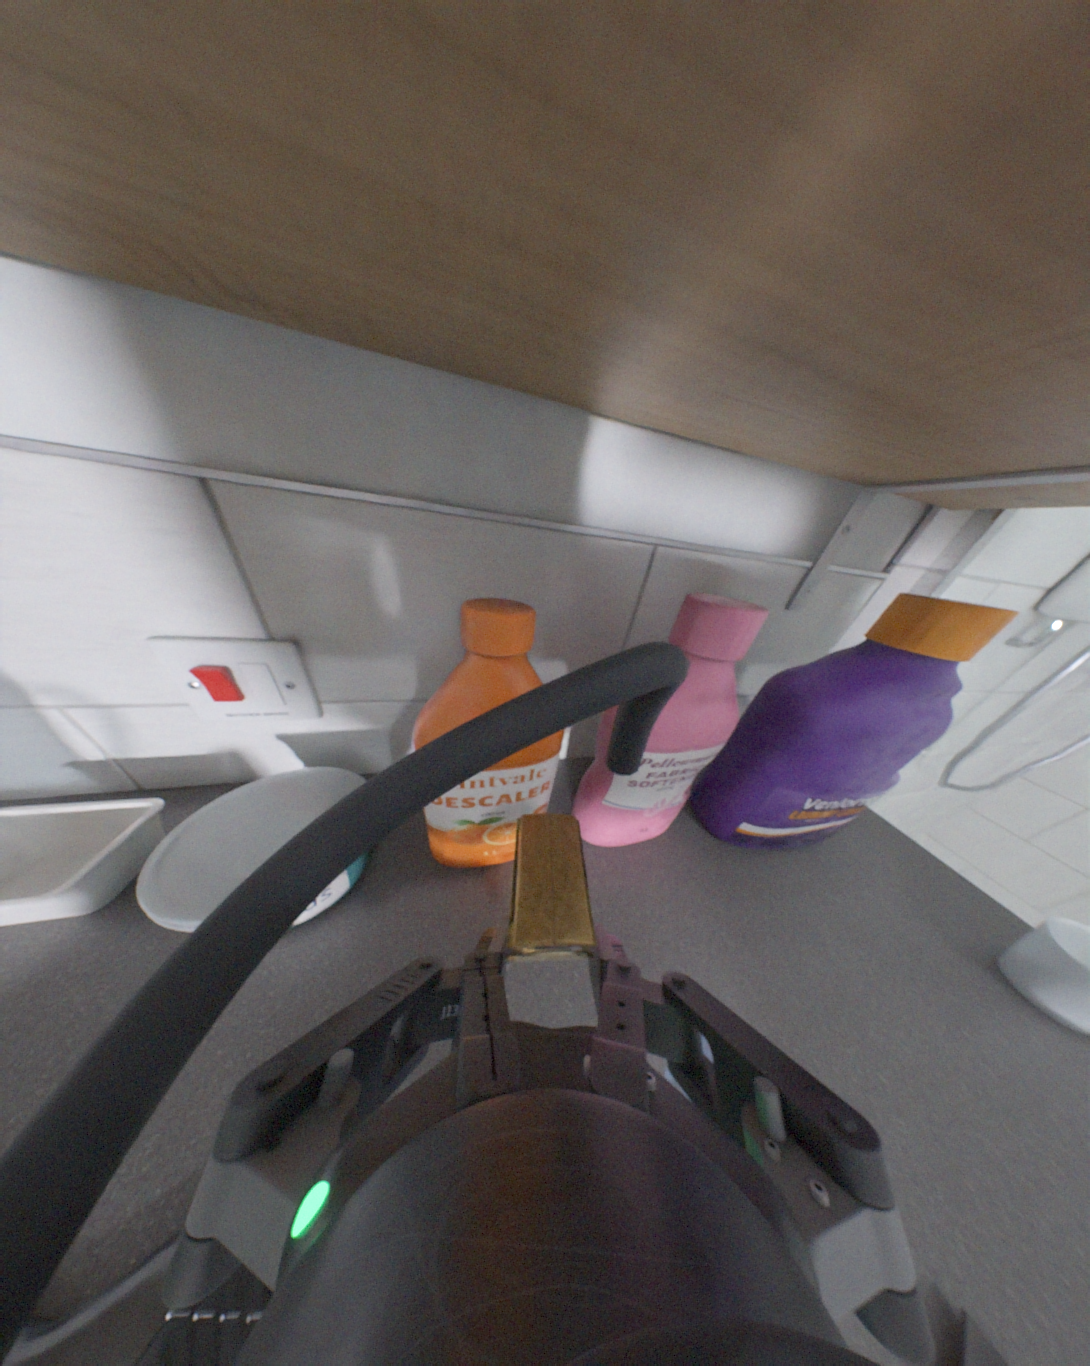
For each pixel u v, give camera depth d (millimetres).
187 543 182
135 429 160
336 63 54
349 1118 64
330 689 259
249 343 152
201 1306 97
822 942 234
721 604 166
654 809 255
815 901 263
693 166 61
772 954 223
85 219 97
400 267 98
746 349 112
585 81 52
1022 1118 168
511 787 194
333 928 203
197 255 106
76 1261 109
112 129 70
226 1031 159
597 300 99
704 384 140
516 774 188
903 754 225
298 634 227
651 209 70
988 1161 154
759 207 67
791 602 317
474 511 206
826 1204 53
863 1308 50
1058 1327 121
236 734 264
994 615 180
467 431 190
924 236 68
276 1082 61
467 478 204
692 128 56
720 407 159
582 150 61
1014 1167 153
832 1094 66
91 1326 94
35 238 109
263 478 173
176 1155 128
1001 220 63
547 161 64
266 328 150
